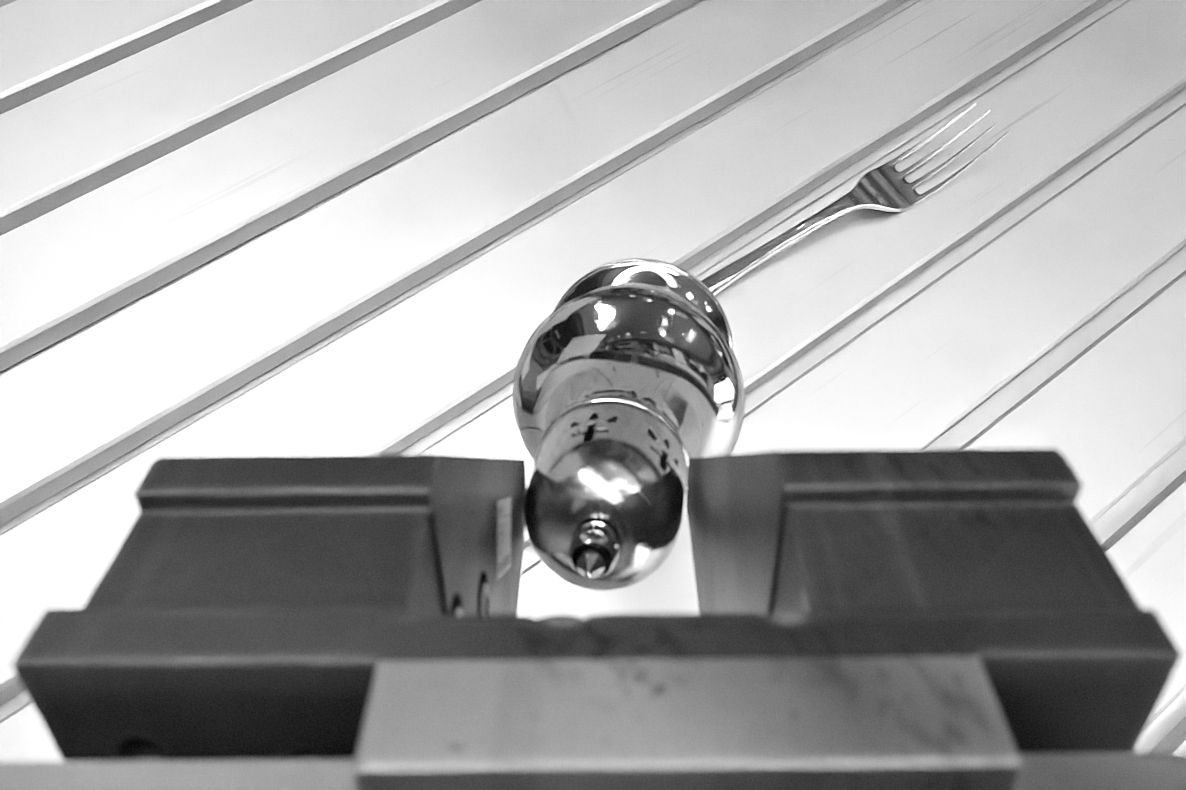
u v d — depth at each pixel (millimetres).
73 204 371
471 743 58
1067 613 66
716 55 420
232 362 346
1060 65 427
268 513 81
